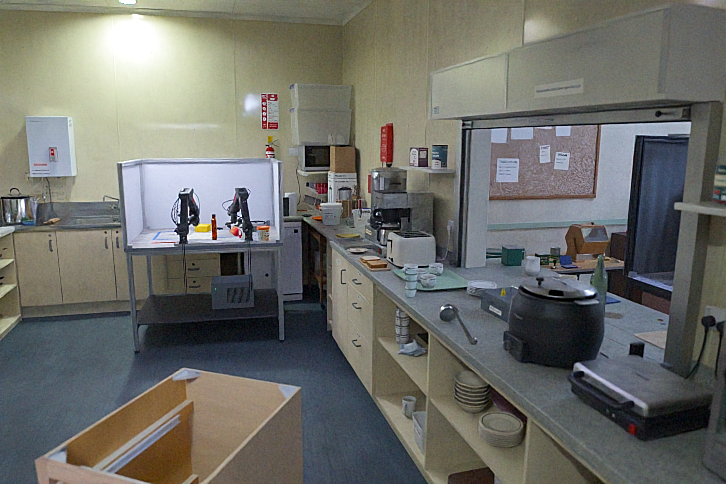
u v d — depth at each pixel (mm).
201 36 5480
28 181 5264
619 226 4938
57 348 4273
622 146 4788
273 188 5127
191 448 1887
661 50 1502
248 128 5781
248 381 1755
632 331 2181
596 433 1405
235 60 5616
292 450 1666
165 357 4133
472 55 3084
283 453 1602
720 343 1590
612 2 1995
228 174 5035
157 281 5250
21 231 4826
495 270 3236
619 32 1658
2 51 5000
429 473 2503
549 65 2016
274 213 5169
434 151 3310
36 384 3623
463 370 2491
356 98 5492
